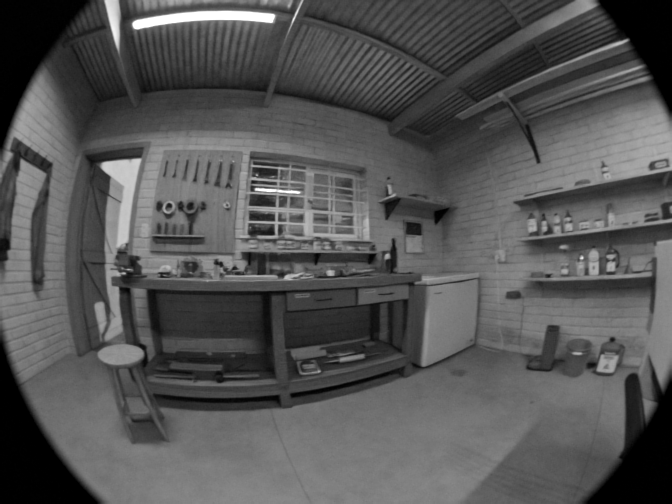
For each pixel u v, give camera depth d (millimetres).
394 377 1703
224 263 1661
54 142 510
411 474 602
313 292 1376
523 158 1658
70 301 874
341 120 2270
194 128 1598
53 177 626
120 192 1894
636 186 517
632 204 587
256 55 1390
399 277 1632
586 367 826
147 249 1392
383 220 2389
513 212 1844
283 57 1289
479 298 2215
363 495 502
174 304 1469
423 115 2403
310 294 1367
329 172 2216
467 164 2356
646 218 453
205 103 1635
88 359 882
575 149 1076
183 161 1542
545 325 1419
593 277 898
